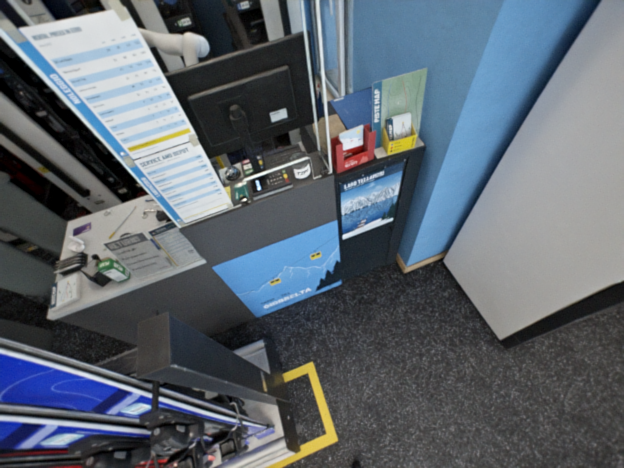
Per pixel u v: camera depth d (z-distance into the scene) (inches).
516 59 33.86
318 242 56.19
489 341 64.82
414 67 43.42
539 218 43.48
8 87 77.69
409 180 50.97
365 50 56.10
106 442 25.22
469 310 69.00
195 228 41.36
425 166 49.77
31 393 17.10
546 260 44.94
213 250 46.96
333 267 67.14
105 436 25.14
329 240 57.06
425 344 66.09
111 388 19.90
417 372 63.19
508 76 35.45
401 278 75.63
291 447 48.22
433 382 61.79
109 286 47.11
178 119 29.15
